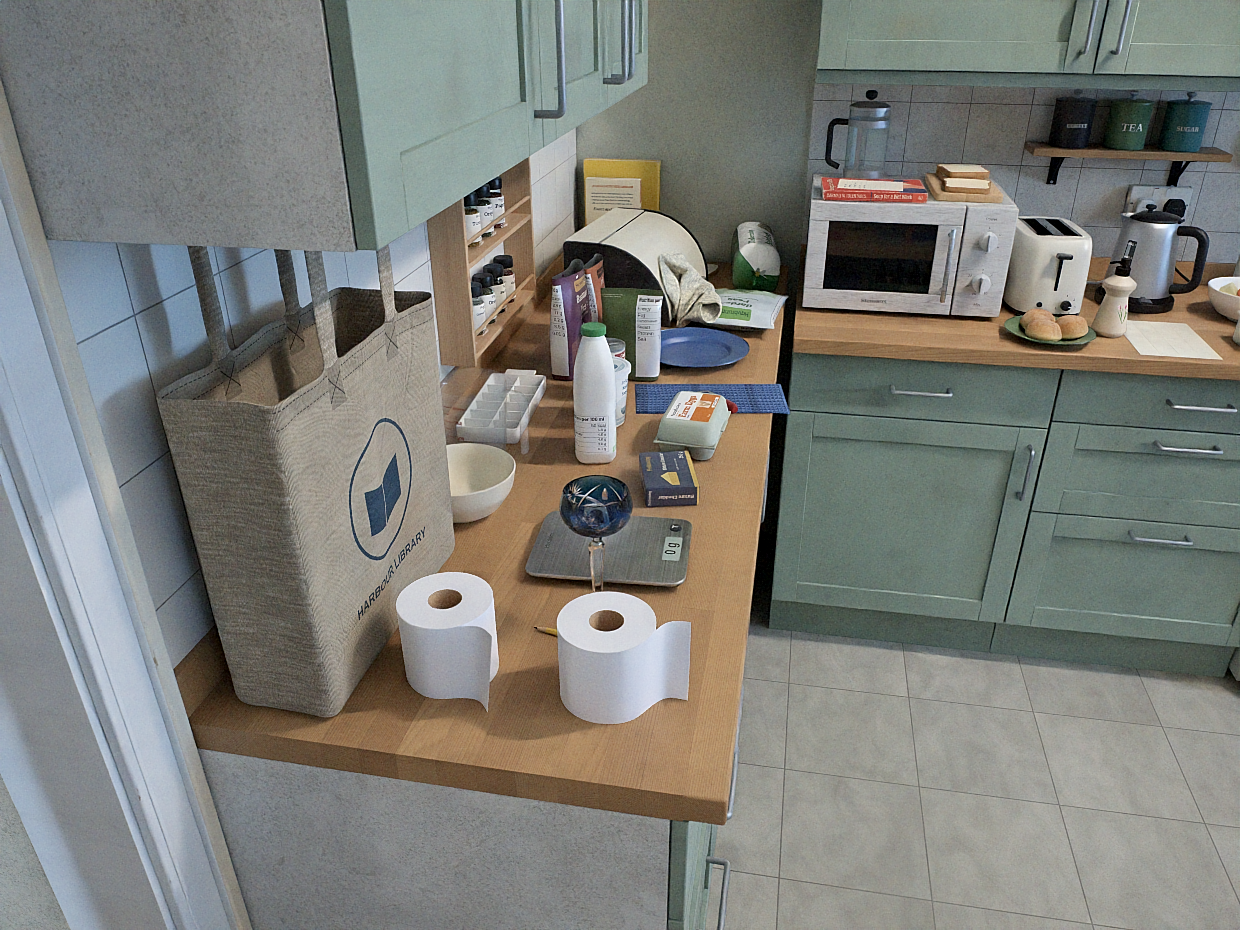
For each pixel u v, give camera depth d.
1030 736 2.258
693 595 1.241
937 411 2.176
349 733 1.018
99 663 0.892
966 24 2.030
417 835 1.048
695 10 2.402
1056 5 1.980
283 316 1.075
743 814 2.057
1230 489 2.135
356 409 0.996
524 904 1.069
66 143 0.734
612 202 2.597
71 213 0.762
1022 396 2.120
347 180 0.709
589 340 1.485
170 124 0.710
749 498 1.470
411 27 0.769
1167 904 1.842
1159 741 2.238
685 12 2.409
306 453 0.916
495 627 1.089
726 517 1.419
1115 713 2.325
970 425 2.176
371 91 0.692
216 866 1.107
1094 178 2.400
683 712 1.044
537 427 1.706
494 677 1.099
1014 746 2.230
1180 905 1.839
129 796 0.969
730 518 1.416
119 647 0.918
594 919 1.057
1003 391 2.123
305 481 0.918
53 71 0.708
